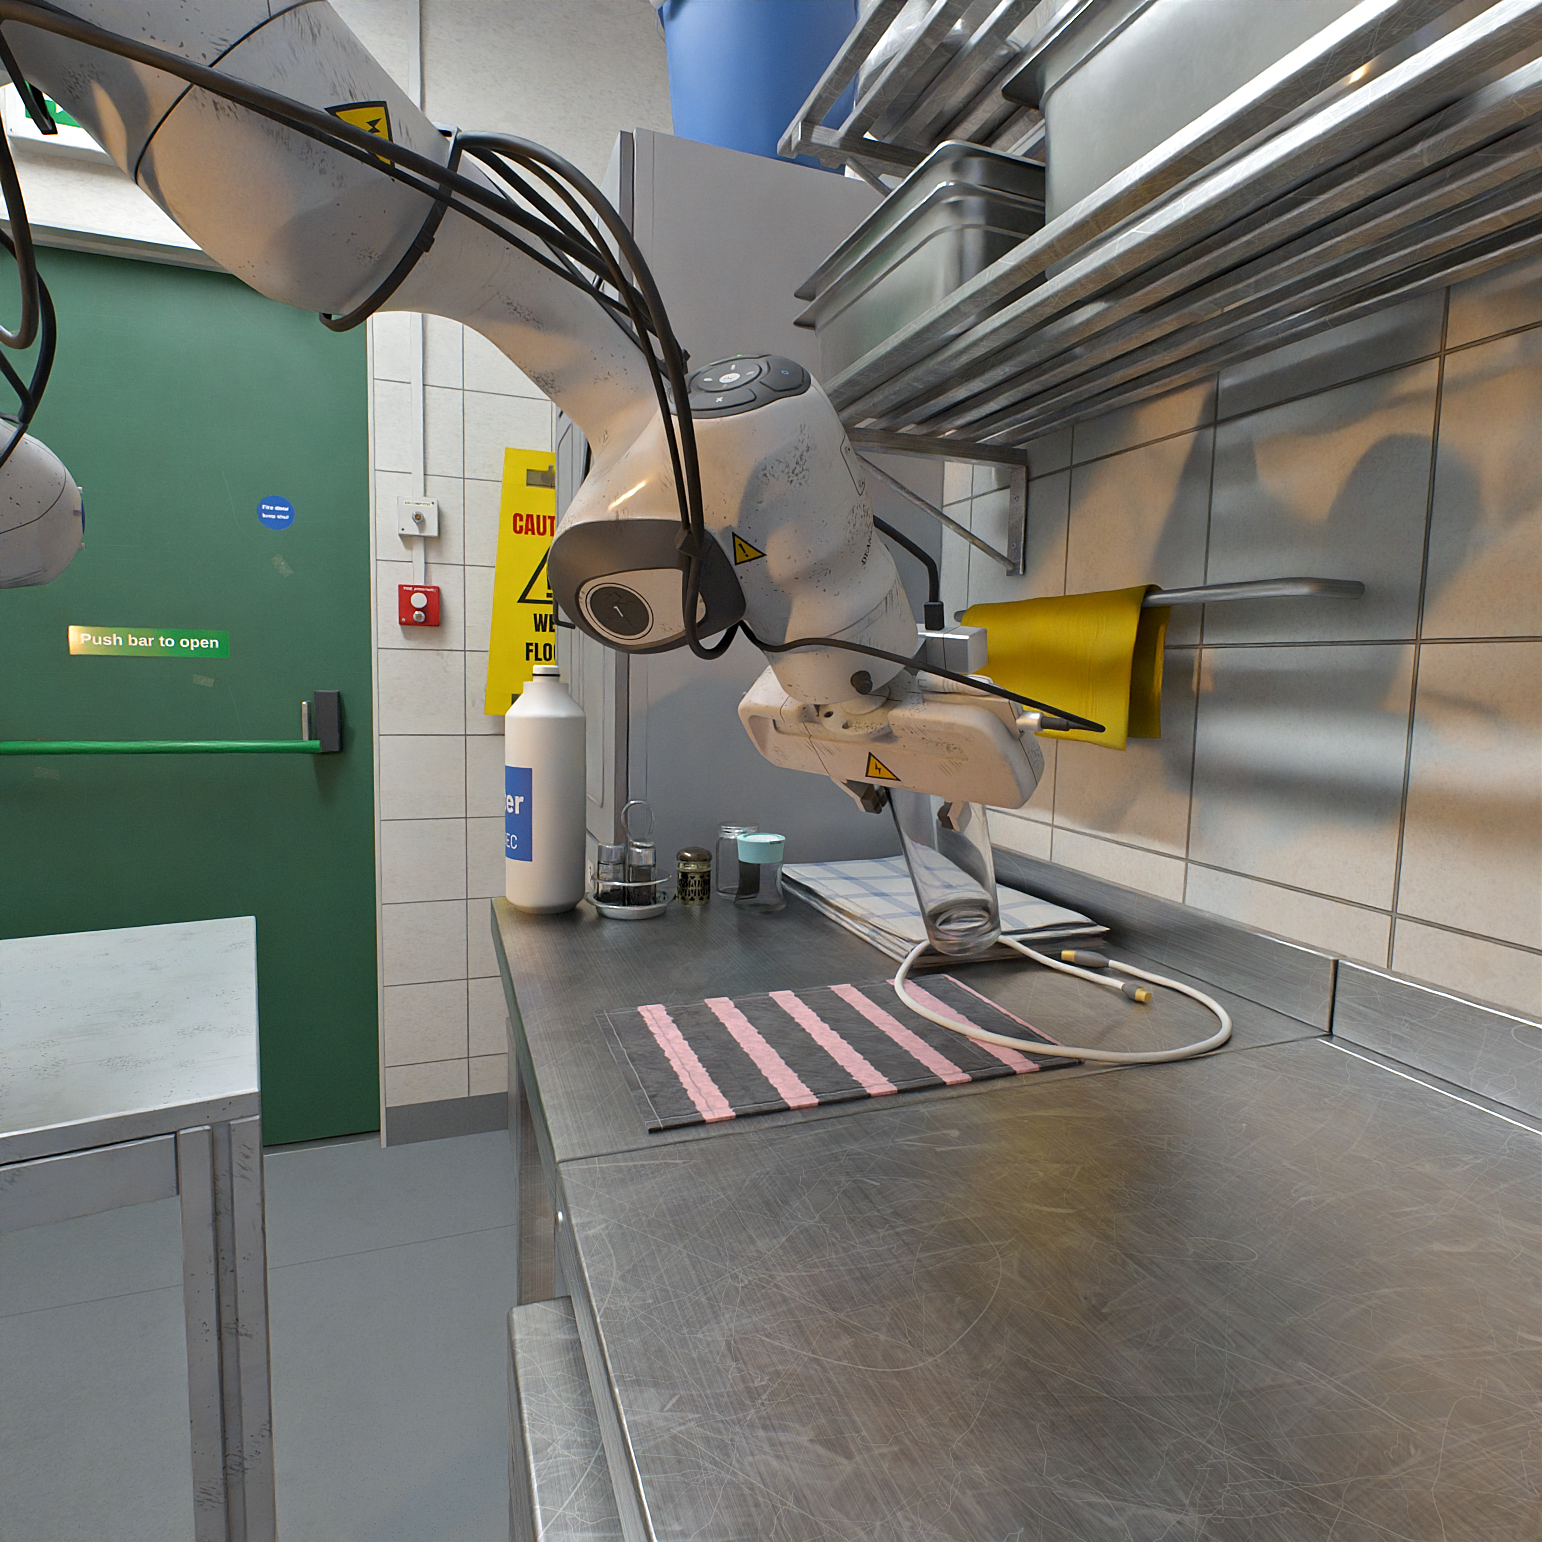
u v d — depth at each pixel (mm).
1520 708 591
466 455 2123
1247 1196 476
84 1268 1736
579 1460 376
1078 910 974
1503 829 602
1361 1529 288
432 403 2087
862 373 820
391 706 2118
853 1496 296
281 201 360
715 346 1124
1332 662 716
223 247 377
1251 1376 351
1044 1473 306
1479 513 613
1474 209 526
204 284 1974
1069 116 624
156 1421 1391
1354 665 699
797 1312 381
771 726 616
